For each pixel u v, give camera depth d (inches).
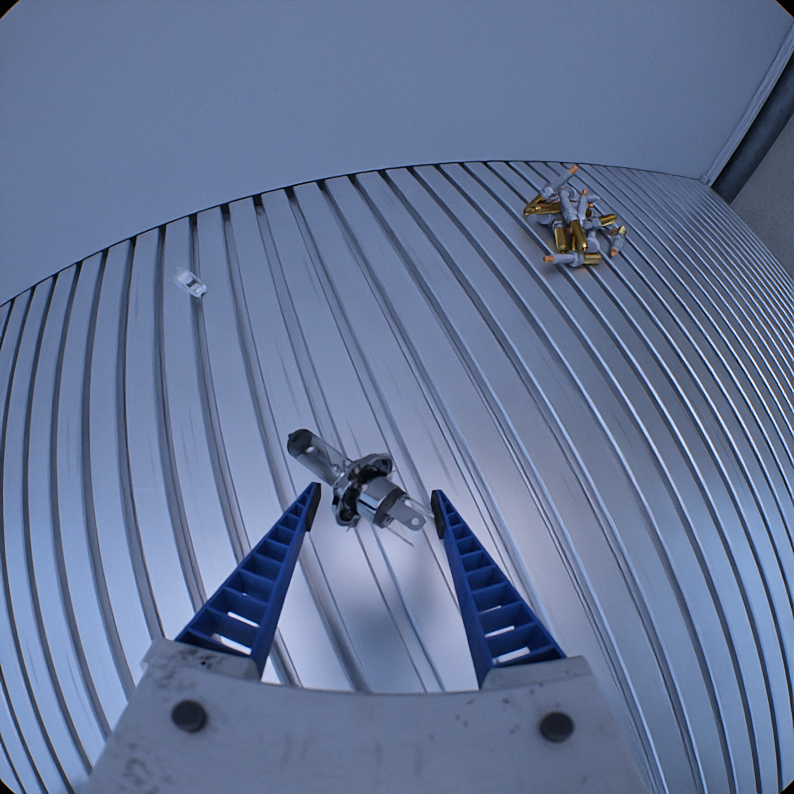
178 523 6.98
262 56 7.38
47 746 3.33
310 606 6.32
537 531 7.33
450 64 9.59
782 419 9.52
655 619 6.38
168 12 4.78
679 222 14.91
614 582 6.83
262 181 11.60
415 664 6.30
